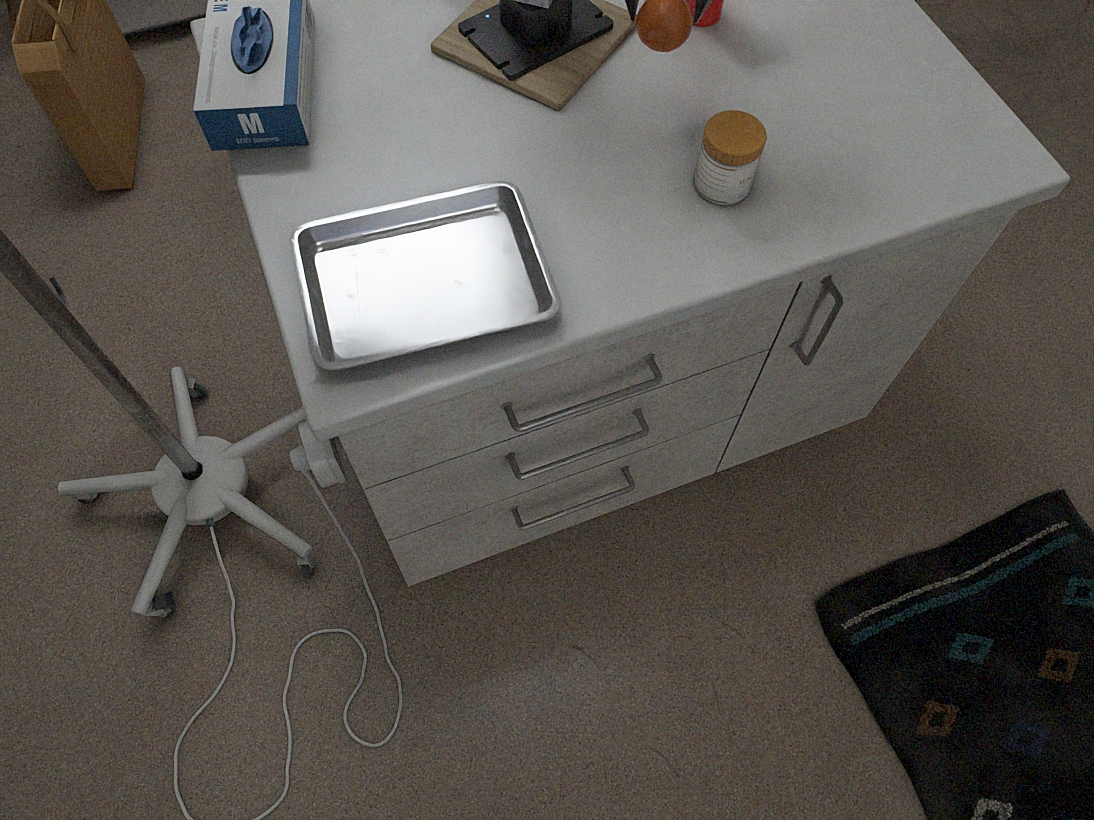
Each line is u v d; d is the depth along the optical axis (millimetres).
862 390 1580
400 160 1108
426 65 1189
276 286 1014
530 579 1673
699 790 1501
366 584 1646
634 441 1373
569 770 1514
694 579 1676
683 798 1495
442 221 1060
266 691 1571
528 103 1157
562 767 1516
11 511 1727
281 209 1068
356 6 1245
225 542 1702
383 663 1596
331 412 937
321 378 957
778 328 1216
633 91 1170
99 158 2029
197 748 1524
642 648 1613
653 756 1526
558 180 1095
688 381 1254
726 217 1069
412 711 1557
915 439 1822
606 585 1669
